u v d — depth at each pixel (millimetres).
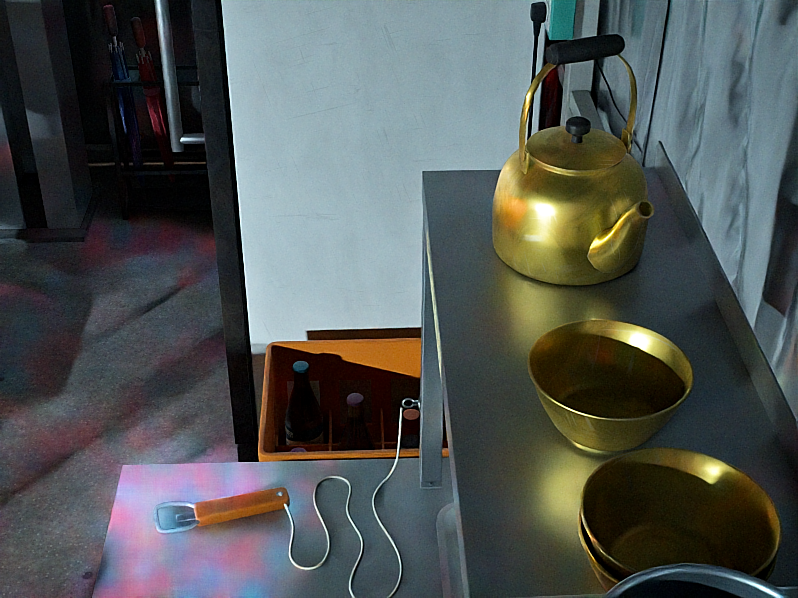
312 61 1934
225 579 1258
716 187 1329
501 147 2039
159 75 3697
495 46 1936
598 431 802
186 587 1249
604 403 872
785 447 832
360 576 1263
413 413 2080
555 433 851
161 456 2688
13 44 3162
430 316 1250
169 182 3757
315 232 2114
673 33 1477
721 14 1302
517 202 992
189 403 2845
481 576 738
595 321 880
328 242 2127
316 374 2207
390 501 1357
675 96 1469
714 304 988
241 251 2142
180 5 3570
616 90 1781
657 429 816
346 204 2086
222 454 2694
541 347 861
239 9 1879
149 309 3172
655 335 867
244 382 2295
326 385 2222
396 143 2024
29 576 2388
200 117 3776
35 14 3118
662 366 865
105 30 3620
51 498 2574
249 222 2096
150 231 3507
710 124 1338
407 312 2222
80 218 3490
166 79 1956
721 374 909
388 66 1945
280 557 1285
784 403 833
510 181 1002
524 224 991
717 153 1326
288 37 1909
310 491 1370
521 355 928
